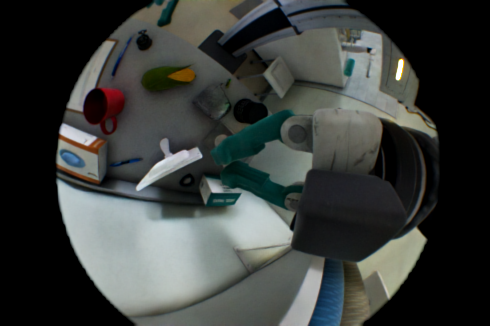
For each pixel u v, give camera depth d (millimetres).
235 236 416
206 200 389
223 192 402
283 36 266
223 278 219
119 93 102
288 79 786
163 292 95
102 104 82
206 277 198
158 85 150
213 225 405
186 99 247
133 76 112
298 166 808
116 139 162
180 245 243
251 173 90
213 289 172
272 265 205
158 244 197
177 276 155
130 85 121
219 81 266
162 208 308
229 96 316
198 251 264
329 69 503
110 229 108
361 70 416
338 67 422
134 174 250
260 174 91
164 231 245
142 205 252
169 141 287
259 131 60
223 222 454
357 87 484
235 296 100
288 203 73
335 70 469
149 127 222
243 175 89
